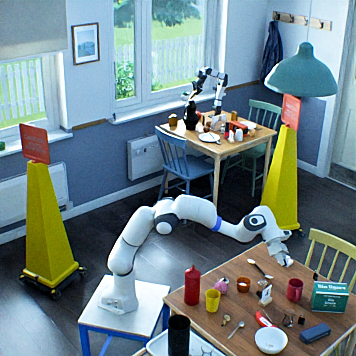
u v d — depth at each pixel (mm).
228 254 4057
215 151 4140
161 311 2526
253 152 4833
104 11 3945
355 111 4919
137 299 2509
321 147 5262
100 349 3069
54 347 3060
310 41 4985
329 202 4884
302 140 5455
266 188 4194
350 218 4613
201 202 2176
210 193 4988
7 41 3439
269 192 4148
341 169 5246
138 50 4521
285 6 5089
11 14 3382
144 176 4955
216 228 2249
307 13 4907
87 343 2460
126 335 2354
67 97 4014
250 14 5139
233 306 2432
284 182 4023
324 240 2873
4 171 3857
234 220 4537
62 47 3766
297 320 2344
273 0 5183
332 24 4723
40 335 3148
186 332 2040
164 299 2470
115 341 2728
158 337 2223
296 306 2437
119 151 4613
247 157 5800
